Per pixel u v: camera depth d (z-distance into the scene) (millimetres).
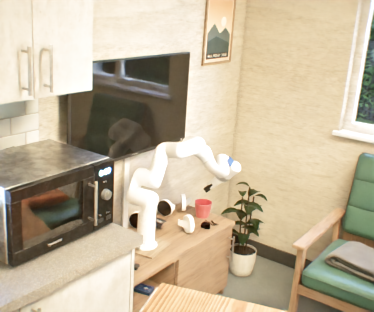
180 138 3162
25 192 1760
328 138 3417
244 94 3712
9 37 1742
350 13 3170
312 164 3521
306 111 3467
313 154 3502
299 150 3555
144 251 2771
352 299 2694
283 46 3466
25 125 2286
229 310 1868
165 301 1898
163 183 3243
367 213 3161
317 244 3624
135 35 2732
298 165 3583
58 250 1948
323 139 3439
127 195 2762
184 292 1961
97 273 1994
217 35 3338
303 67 3415
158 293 1945
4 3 1699
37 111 2322
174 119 3066
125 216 2981
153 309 1847
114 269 2074
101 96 2536
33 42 1824
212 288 3212
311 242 2845
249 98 3695
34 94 1879
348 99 3358
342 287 2718
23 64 1811
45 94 1918
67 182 1907
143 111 2819
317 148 3476
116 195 2903
